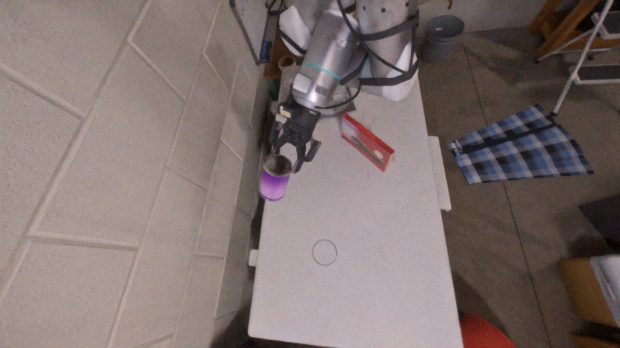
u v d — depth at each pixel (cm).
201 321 72.8
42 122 34.7
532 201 148.1
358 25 48.7
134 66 50.0
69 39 38.1
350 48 50.2
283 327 69.9
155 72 55.9
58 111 36.7
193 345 68.9
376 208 79.0
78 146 39.4
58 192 36.6
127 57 48.4
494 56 195.8
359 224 77.9
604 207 129.1
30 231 33.5
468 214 151.5
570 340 120.0
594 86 170.8
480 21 200.9
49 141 35.5
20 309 32.2
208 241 76.8
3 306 30.6
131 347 49.2
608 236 131.6
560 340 120.6
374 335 65.3
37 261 34.0
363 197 81.2
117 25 46.3
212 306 78.8
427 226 74.1
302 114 53.6
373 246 74.5
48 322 35.2
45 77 35.0
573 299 123.9
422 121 88.9
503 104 177.5
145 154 52.7
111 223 44.9
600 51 181.1
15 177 31.8
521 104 175.0
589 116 162.9
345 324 67.5
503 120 171.8
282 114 49.5
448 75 196.2
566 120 164.6
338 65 50.3
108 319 44.2
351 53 51.7
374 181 82.8
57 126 36.5
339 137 92.3
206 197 76.3
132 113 49.5
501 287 133.5
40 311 34.3
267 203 86.5
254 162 116.4
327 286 72.2
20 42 32.4
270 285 75.1
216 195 81.8
